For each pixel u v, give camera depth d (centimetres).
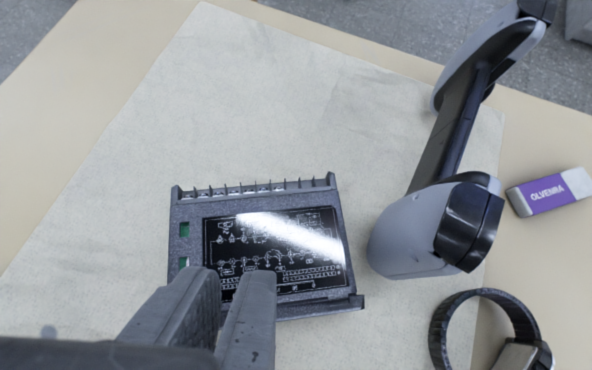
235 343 6.8
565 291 19.5
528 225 21.0
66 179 19.7
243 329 7.2
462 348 17.8
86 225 18.7
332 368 16.9
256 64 24.1
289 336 17.3
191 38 24.5
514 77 123.8
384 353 17.4
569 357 18.1
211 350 10.3
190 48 24.2
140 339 6.8
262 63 24.1
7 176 19.5
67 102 21.7
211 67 23.6
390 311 18.1
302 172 21.0
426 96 24.2
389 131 22.7
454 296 17.8
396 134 22.7
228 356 6.5
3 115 21.0
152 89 22.5
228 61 24.0
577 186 21.0
